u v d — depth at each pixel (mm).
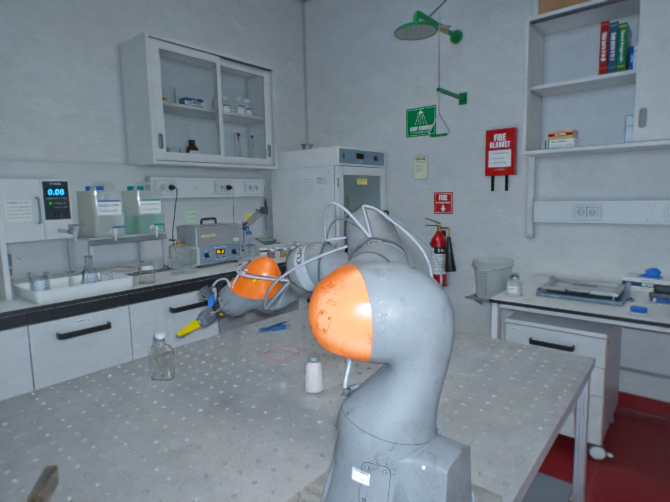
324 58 3728
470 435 1027
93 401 1242
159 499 830
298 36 3799
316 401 1213
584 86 2370
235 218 3248
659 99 2035
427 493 662
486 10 2817
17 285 1804
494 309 2217
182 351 1634
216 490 853
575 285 2296
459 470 678
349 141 3645
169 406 1203
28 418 1153
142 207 2335
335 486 728
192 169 2950
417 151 3243
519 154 2776
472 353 1551
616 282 2503
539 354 1528
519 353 1541
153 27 2808
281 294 1315
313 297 711
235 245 2605
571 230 2626
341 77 3631
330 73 3702
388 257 863
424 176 3224
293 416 1133
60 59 2416
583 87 2393
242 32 3343
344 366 1458
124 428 1092
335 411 1155
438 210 3178
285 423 1099
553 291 2241
